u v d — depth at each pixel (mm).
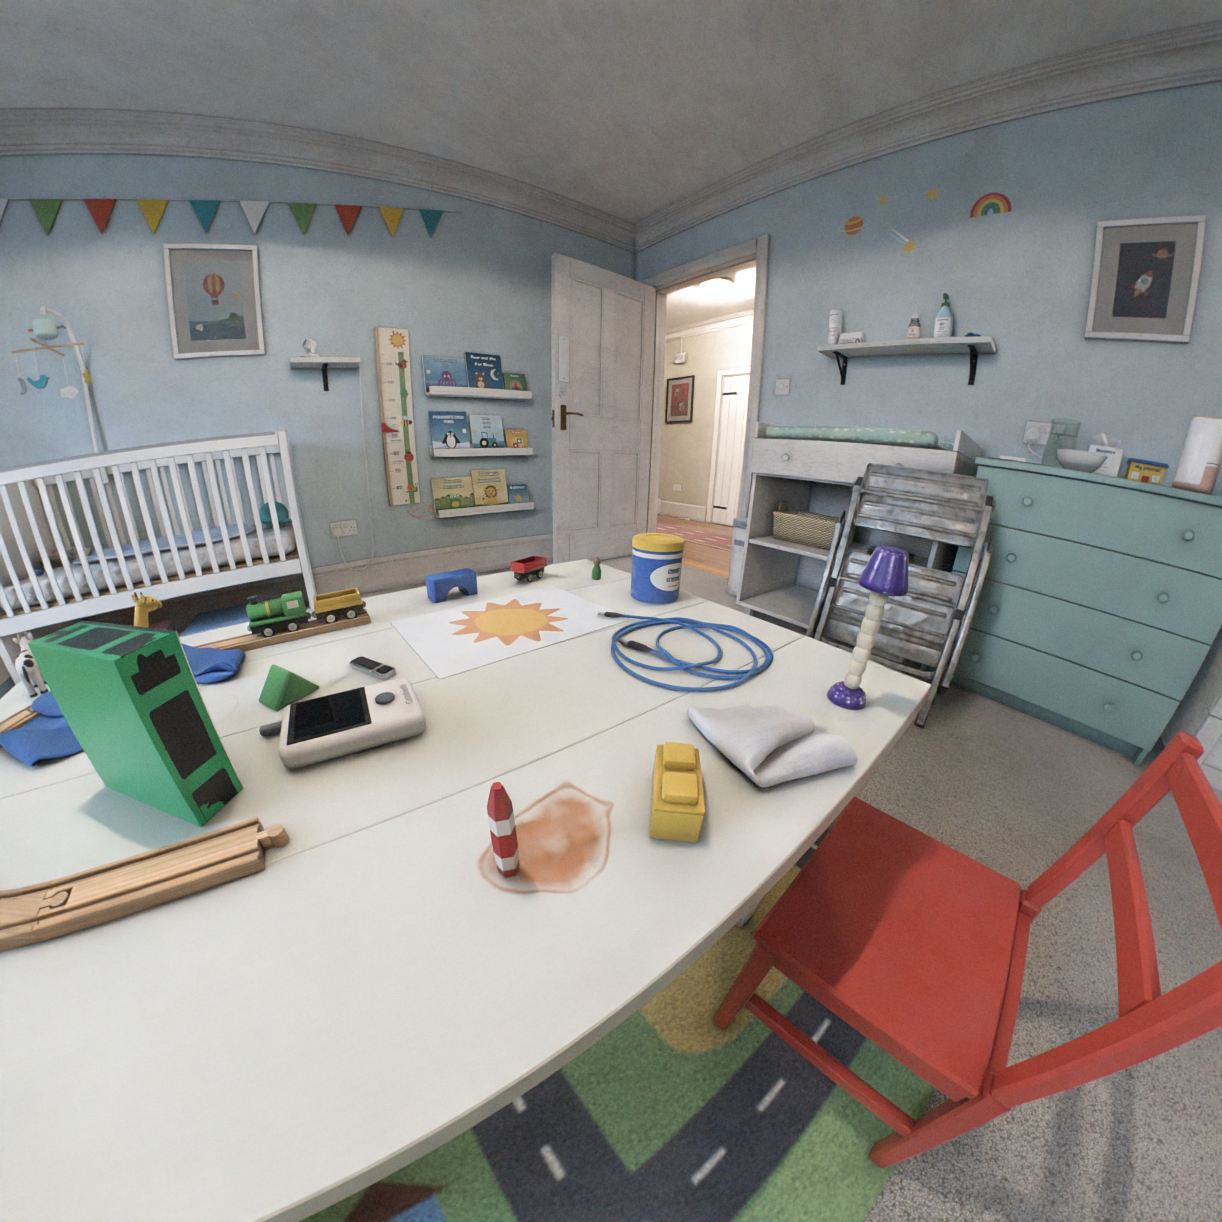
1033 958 480
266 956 167
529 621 598
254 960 164
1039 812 771
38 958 130
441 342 2104
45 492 932
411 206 1707
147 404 1415
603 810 278
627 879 227
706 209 1976
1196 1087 222
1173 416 794
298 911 194
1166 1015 116
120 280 1153
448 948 185
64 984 124
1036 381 1126
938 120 976
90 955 142
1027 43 558
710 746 342
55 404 1176
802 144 1359
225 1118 100
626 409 2723
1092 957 446
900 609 1210
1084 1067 146
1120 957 180
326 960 171
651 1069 437
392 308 1888
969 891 380
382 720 331
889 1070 391
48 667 202
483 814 273
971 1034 247
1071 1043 167
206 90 865
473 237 1947
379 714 338
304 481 1972
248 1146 94
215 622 1560
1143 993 141
